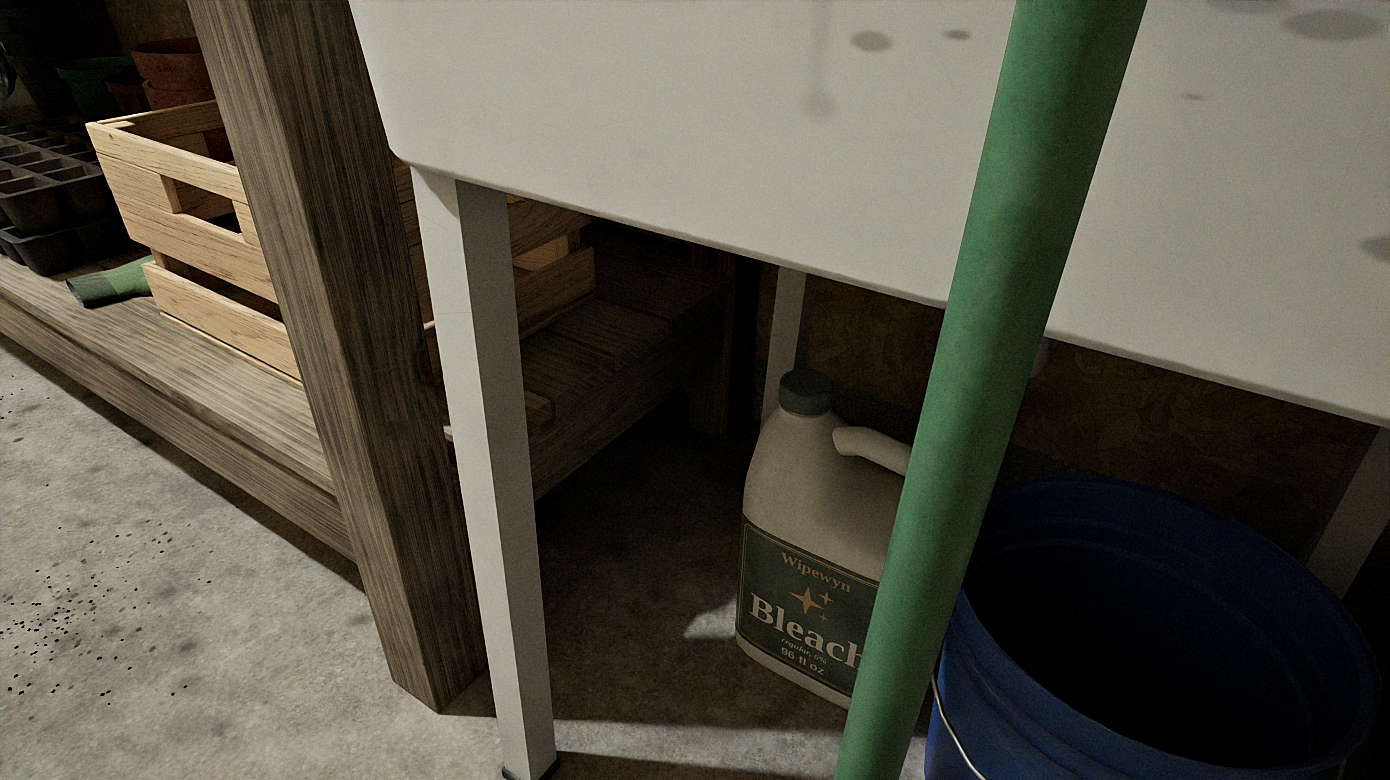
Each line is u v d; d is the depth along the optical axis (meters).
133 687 0.713
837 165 0.225
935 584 0.180
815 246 0.243
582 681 0.726
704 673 0.735
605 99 0.260
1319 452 0.714
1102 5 0.113
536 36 0.263
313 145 0.433
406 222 0.621
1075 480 0.615
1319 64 0.156
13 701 0.699
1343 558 0.595
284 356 0.686
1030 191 0.129
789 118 0.226
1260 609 0.560
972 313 0.145
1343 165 0.161
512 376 0.429
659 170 0.262
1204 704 0.610
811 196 0.235
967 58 0.191
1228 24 0.161
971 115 0.198
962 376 0.151
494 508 0.460
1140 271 0.194
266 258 0.492
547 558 0.858
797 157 0.231
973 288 0.143
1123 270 0.196
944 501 0.167
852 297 0.915
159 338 0.776
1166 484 0.806
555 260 0.864
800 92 0.220
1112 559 0.636
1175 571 0.614
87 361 0.843
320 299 0.477
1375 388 0.178
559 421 0.731
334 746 0.667
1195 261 0.186
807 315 0.790
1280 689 0.540
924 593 0.182
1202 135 0.172
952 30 0.190
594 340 0.786
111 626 0.771
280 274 0.491
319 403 0.543
